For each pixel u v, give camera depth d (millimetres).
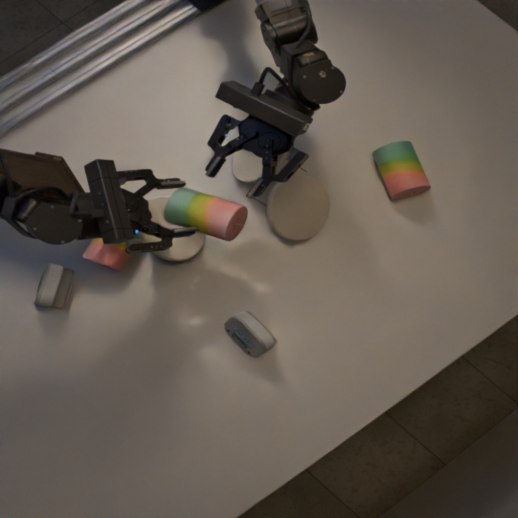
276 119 732
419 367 961
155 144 1049
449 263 995
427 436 1739
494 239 1002
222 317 984
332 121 1051
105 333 983
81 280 1002
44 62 1079
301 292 990
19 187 724
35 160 849
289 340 974
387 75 1068
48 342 982
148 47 1090
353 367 963
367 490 1711
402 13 1093
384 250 1002
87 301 995
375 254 1001
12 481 937
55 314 991
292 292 990
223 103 1063
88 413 957
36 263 1010
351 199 1021
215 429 948
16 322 990
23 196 679
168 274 1001
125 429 951
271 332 978
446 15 1091
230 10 1102
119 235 709
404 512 1564
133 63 1083
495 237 1002
